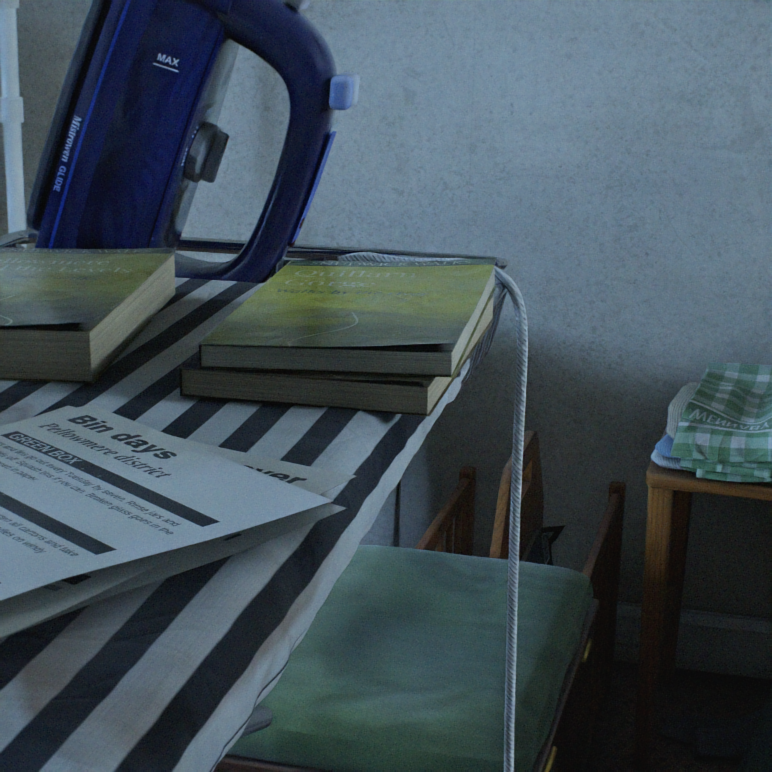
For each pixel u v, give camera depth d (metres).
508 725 1.034
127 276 0.784
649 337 2.002
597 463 2.069
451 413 2.103
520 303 0.948
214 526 0.492
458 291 0.749
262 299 0.739
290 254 1.053
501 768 1.201
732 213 1.929
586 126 1.946
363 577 1.509
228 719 0.442
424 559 1.558
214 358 0.662
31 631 0.442
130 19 0.911
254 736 1.247
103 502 0.511
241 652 0.453
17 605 0.442
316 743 1.236
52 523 0.490
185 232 2.129
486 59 1.955
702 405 1.749
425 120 1.998
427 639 1.389
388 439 0.646
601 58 1.917
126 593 0.468
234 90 2.053
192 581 0.477
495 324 1.010
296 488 0.527
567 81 1.936
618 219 1.969
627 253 1.978
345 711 1.253
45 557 0.461
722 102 1.894
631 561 2.096
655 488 1.732
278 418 0.640
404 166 2.022
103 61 0.913
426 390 0.643
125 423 0.594
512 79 1.953
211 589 0.471
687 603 2.092
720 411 1.750
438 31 1.960
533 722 1.256
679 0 1.873
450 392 0.796
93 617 0.451
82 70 0.921
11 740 0.381
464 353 0.682
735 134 1.901
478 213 2.014
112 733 0.387
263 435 0.618
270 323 0.693
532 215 1.997
